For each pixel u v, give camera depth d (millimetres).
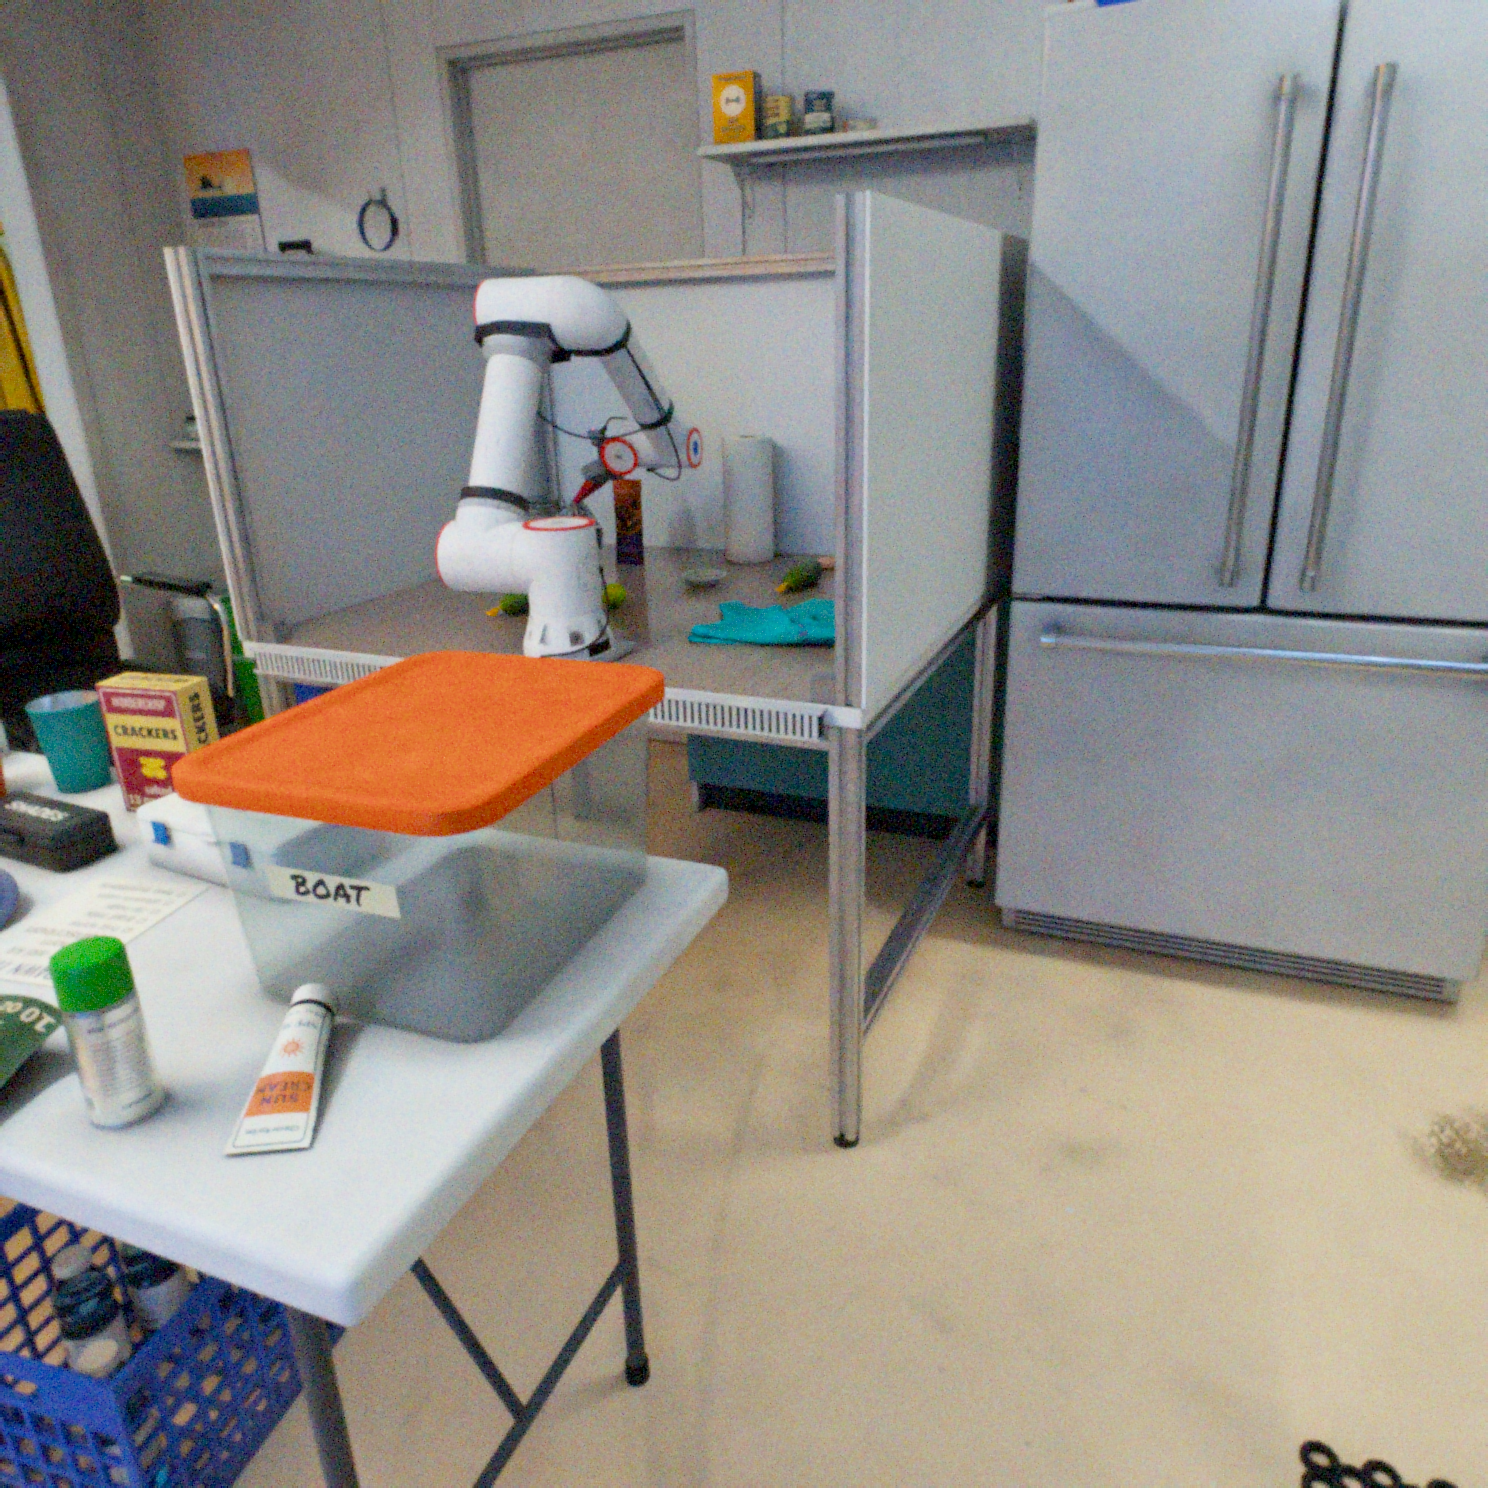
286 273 1971
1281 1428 1361
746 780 3029
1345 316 1755
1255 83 1757
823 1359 1471
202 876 1210
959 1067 2040
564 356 1897
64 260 3304
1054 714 2218
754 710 1599
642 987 1038
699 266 2480
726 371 2567
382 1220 737
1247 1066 2018
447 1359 1488
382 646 1954
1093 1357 1462
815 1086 2001
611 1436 1377
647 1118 1933
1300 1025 2130
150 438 3633
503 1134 838
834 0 2700
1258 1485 1296
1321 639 1985
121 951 810
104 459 3478
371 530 2293
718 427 2620
